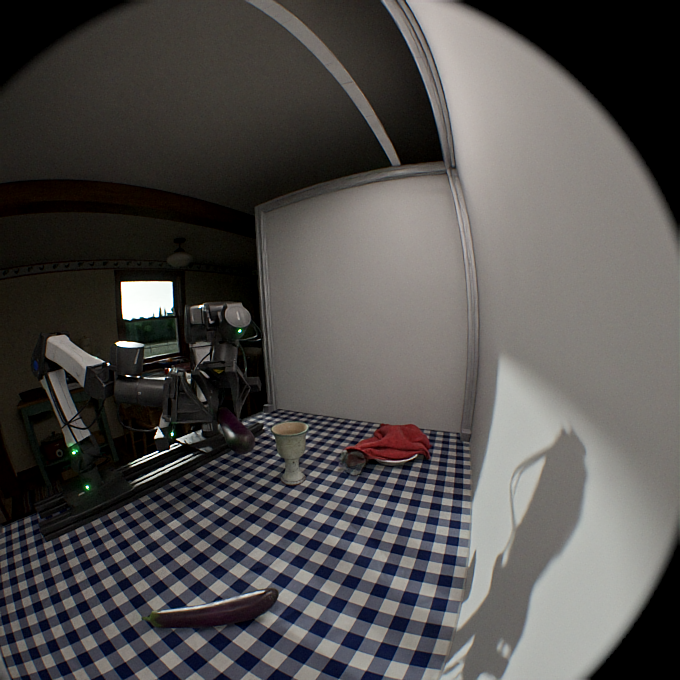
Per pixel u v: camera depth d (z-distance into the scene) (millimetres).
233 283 3771
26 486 1466
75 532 423
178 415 494
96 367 447
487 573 211
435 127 676
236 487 681
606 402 69
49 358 445
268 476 733
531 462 188
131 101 420
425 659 178
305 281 1113
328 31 222
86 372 432
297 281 1135
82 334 2107
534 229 153
